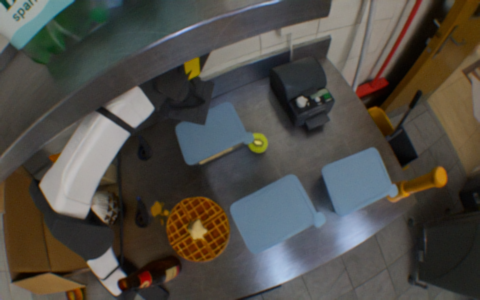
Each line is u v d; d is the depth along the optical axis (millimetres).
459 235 597
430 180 291
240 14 122
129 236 519
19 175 306
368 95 1037
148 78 141
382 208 454
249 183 535
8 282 363
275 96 617
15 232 232
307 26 520
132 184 578
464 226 575
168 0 139
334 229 459
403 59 918
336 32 576
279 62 610
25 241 251
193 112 416
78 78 120
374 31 619
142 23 130
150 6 140
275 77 537
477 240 451
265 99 622
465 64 1532
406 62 970
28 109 125
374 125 542
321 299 1058
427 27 671
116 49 123
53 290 343
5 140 119
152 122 635
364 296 1003
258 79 652
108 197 508
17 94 145
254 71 609
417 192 1196
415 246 1050
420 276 841
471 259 452
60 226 155
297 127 574
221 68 567
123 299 346
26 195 311
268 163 548
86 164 194
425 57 650
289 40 556
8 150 115
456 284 495
